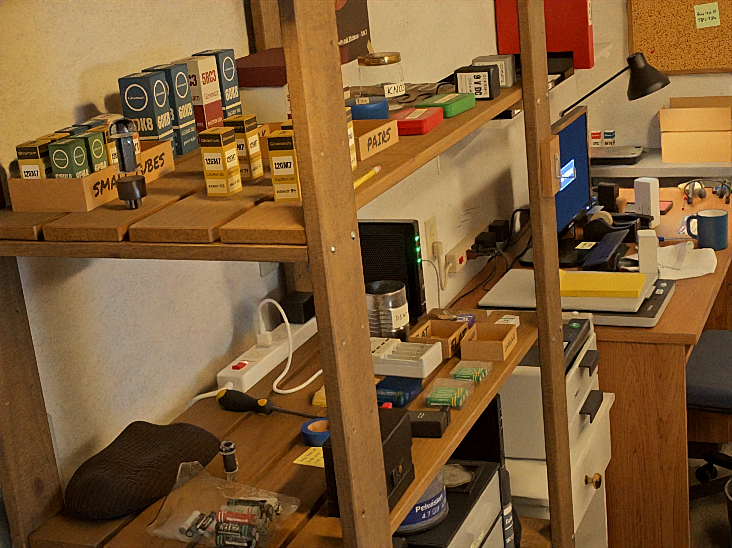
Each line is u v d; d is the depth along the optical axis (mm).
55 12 1644
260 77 1852
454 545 1895
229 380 1936
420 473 1608
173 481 1602
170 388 1929
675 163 3995
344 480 1330
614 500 2923
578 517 2552
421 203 2926
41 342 1634
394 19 2742
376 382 1919
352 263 1314
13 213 1460
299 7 1184
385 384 1910
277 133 1364
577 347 2601
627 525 2931
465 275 3239
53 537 1543
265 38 2104
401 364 1922
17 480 1535
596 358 2589
